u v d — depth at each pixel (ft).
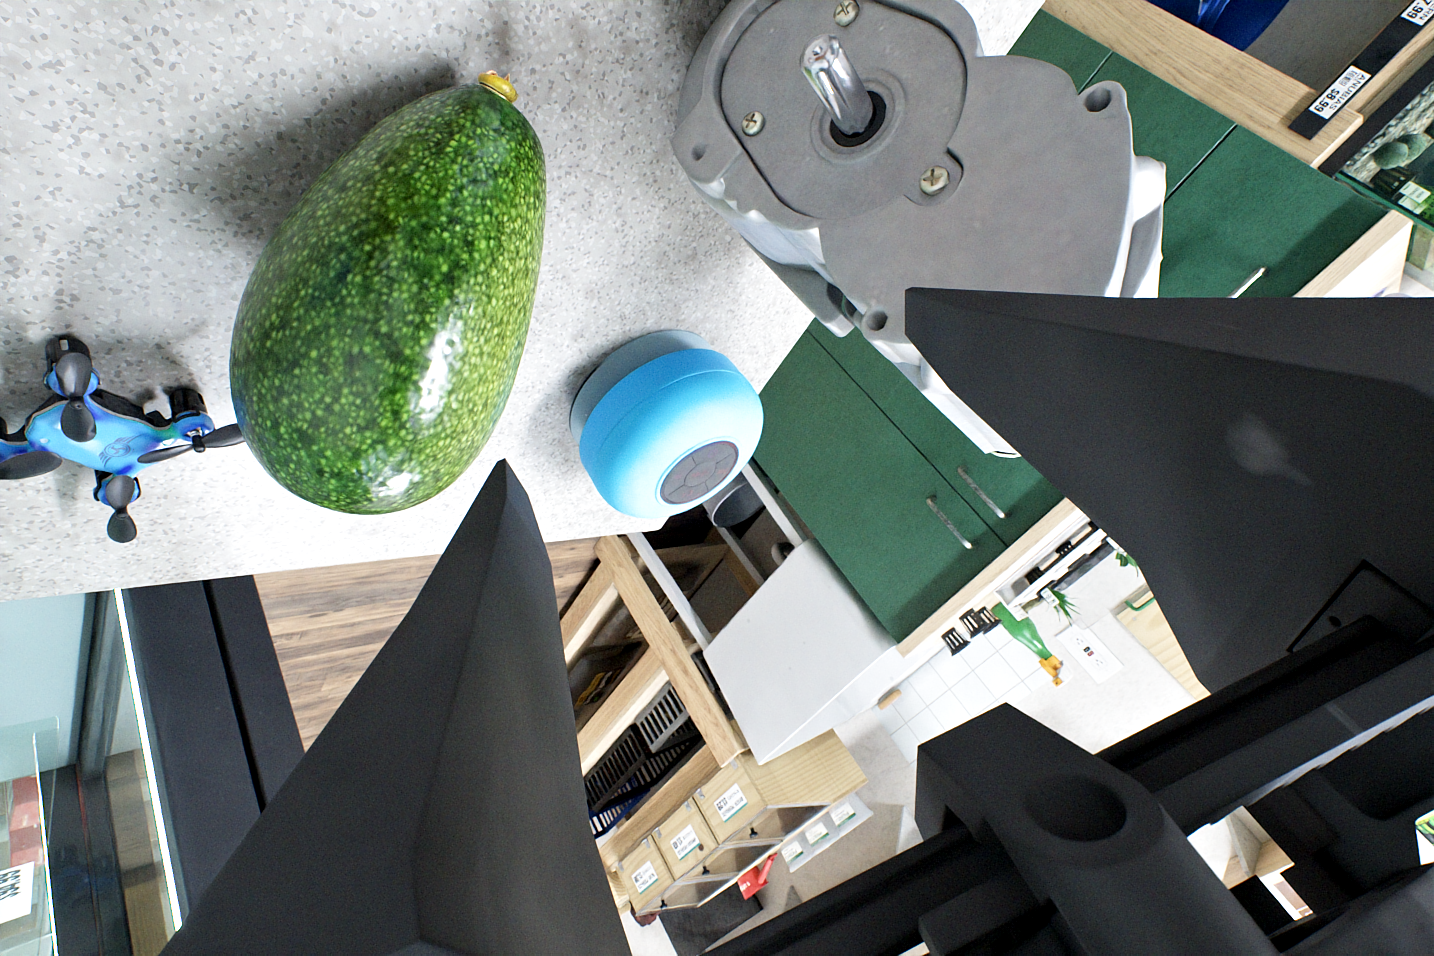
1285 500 0.263
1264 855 5.134
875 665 7.107
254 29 0.526
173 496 0.789
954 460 4.863
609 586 7.661
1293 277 3.616
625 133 0.755
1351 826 0.212
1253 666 0.316
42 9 0.461
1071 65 4.284
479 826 0.217
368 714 0.233
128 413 0.662
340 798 0.204
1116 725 6.020
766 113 0.633
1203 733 0.237
